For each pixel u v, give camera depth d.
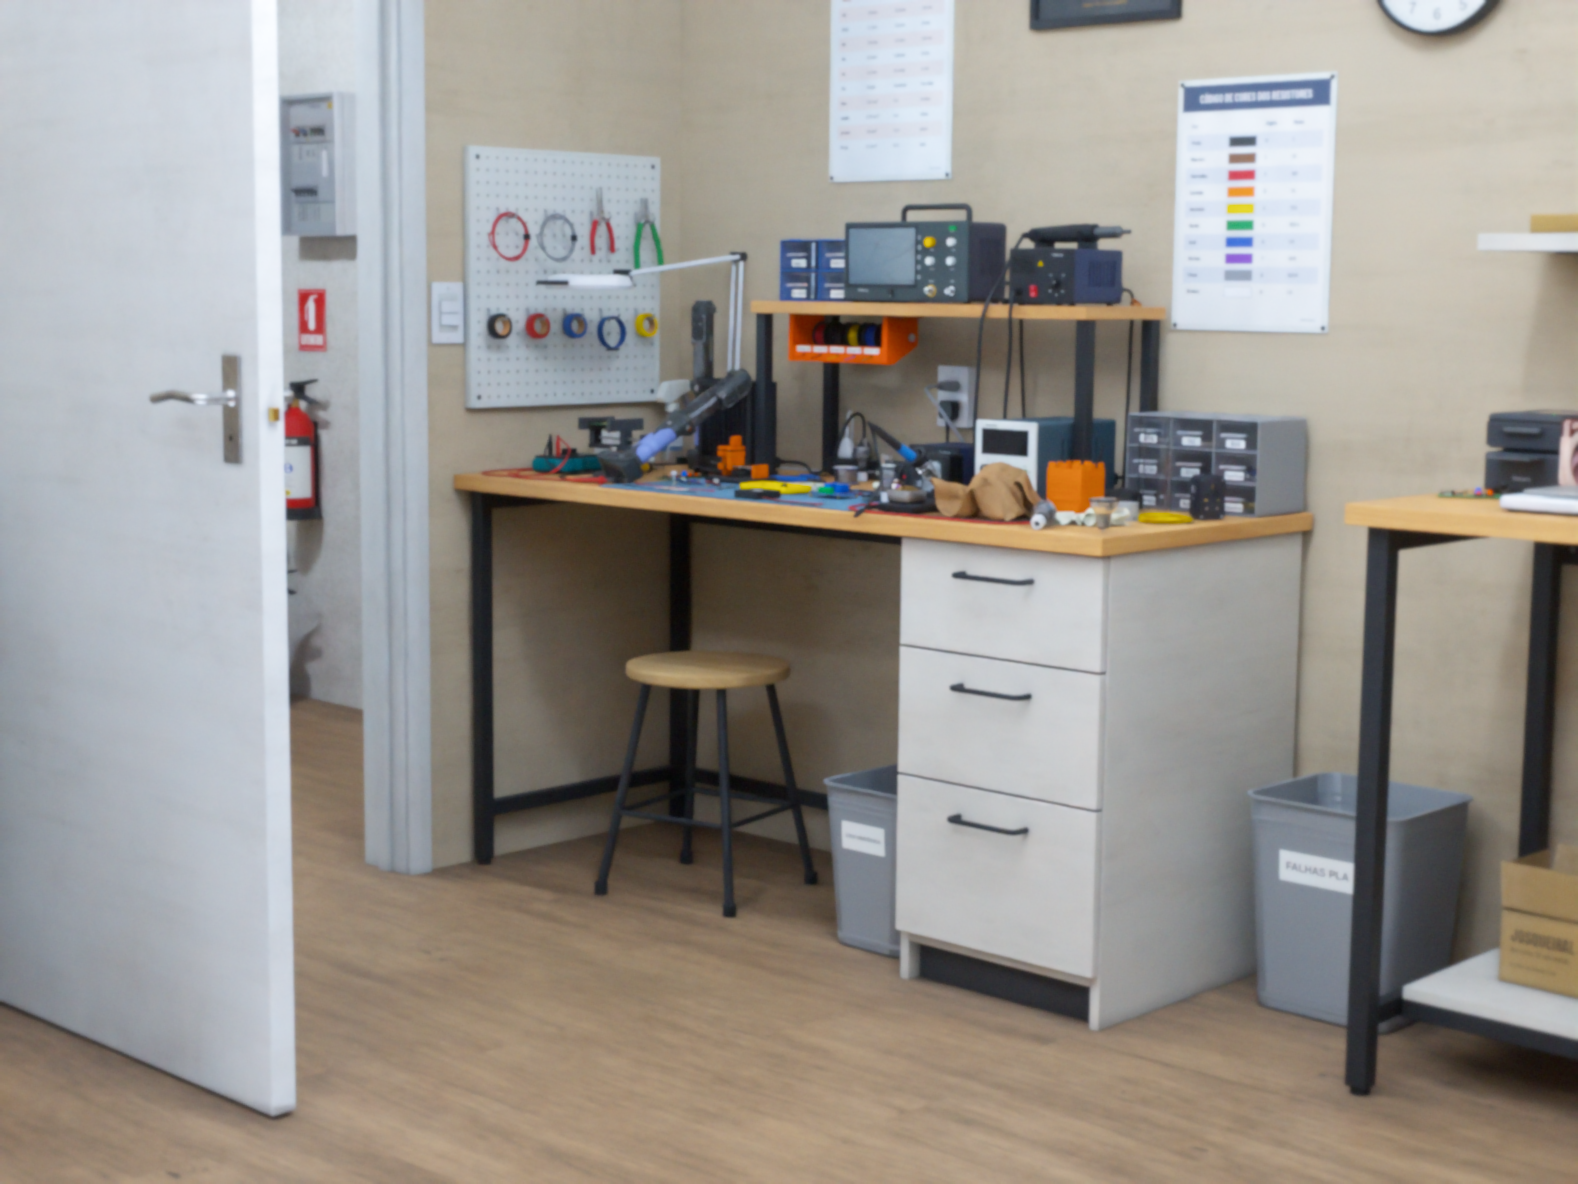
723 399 4.653
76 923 3.697
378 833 4.825
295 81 6.570
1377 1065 3.662
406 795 4.757
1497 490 3.595
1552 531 3.198
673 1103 3.460
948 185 4.630
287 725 3.320
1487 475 3.602
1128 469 4.187
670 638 5.213
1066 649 3.768
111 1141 3.284
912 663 3.994
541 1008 3.905
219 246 3.267
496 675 4.897
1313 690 4.165
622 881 4.739
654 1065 3.627
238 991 3.397
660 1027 3.812
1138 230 4.334
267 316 3.231
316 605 6.717
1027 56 4.472
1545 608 3.804
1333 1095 3.524
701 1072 3.597
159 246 3.370
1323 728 4.158
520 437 4.882
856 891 4.251
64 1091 3.484
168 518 3.416
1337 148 4.041
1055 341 4.485
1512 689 3.906
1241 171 4.169
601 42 4.938
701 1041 3.744
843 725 4.947
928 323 4.695
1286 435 4.055
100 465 3.531
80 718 3.634
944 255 4.333
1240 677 4.019
